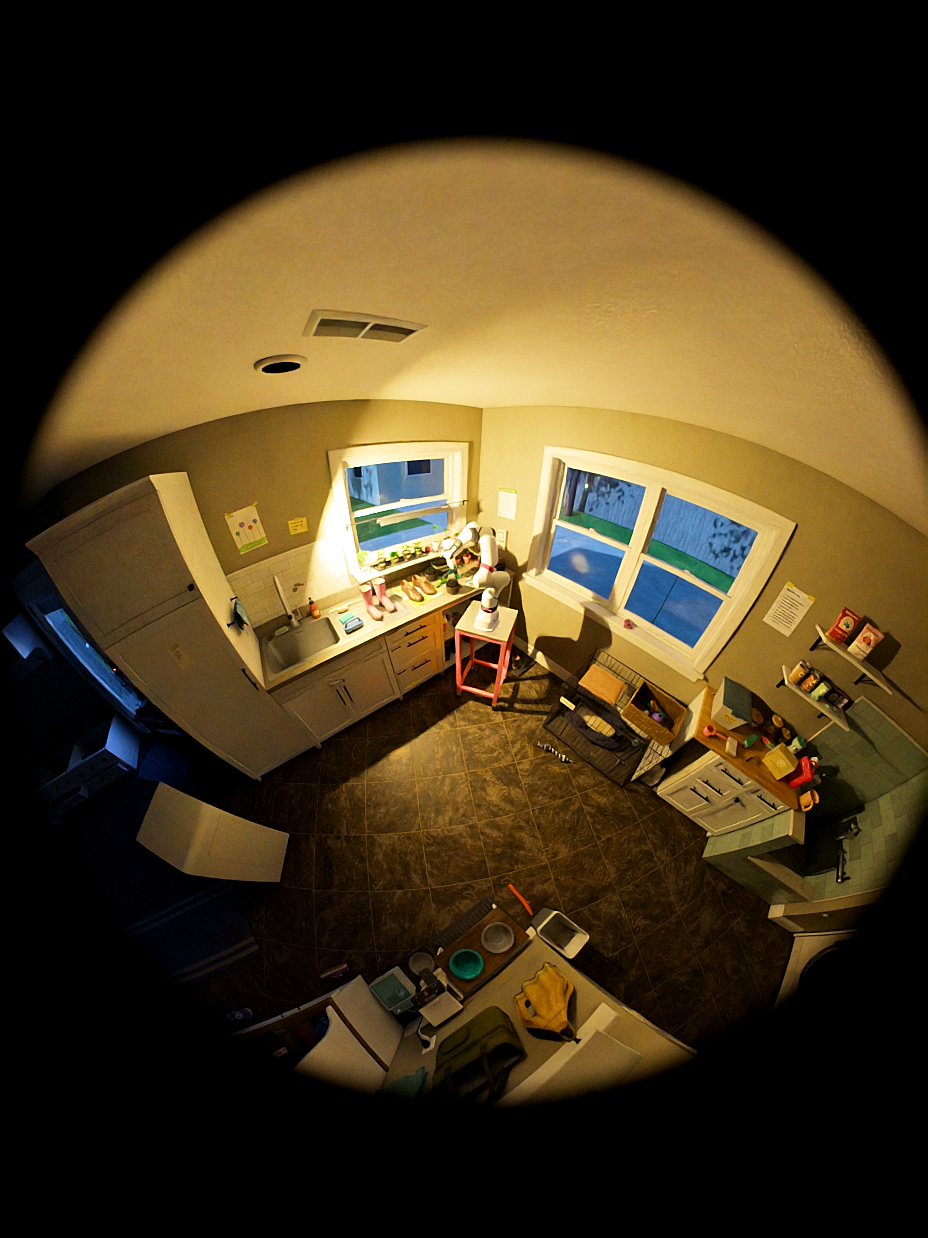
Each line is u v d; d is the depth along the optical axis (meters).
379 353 0.572
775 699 1.027
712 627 1.362
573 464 1.694
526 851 1.349
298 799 1.446
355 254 0.134
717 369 0.326
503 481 2.121
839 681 0.647
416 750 1.934
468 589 2.195
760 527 0.909
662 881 1.043
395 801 1.583
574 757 1.927
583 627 2.162
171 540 0.587
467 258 0.177
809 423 0.277
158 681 0.705
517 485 2.034
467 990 0.529
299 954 0.588
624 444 1.260
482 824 1.503
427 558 2.204
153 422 0.375
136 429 0.333
